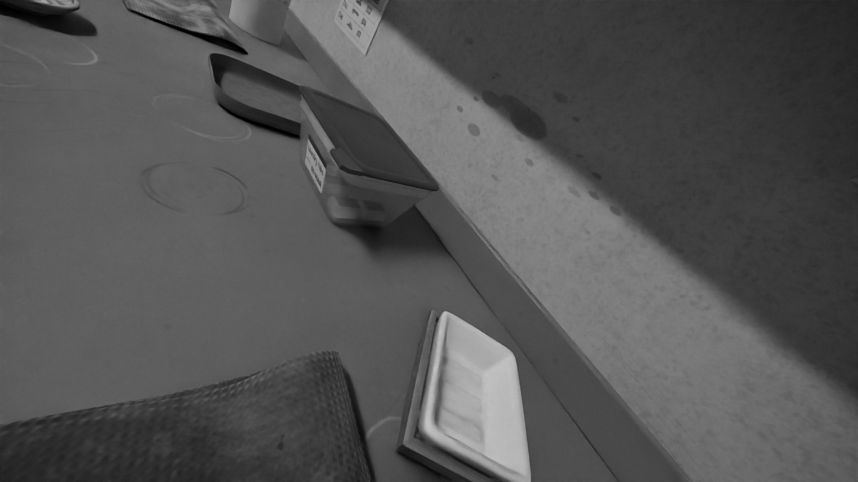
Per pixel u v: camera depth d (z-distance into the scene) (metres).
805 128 0.237
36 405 0.135
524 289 0.374
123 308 0.179
